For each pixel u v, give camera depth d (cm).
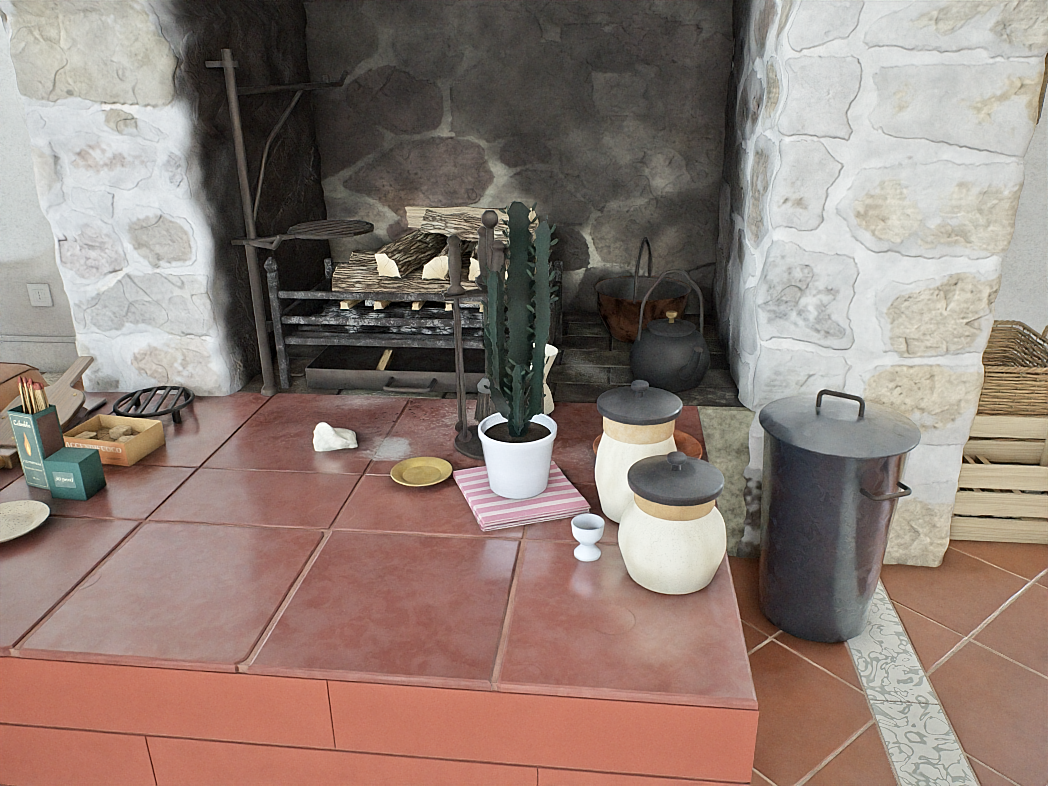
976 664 159.3
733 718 101.3
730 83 218.5
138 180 176.7
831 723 145.9
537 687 103.1
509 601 119.5
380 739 109.2
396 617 116.1
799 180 161.3
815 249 166.4
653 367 188.5
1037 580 184.2
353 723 108.7
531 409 139.5
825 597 160.6
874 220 161.9
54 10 164.8
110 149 175.3
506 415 143.6
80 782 119.0
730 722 101.6
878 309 168.7
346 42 231.0
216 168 185.4
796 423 156.1
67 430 169.1
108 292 187.1
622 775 106.7
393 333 194.5
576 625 113.8
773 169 165.0
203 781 116.0
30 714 115.0
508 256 134.3
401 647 110.2
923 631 168.4
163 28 166.7
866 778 134.7
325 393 194.0
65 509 145.5
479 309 192.0
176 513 143.6
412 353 217.8
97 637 113.0
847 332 171.5
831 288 168.5
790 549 160.3
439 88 232.8
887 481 150.6
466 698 105.0
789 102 156.9
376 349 221.2
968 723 145.4
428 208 207.2
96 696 112.3
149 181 176.9
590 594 120.3
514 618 115.4
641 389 132.2
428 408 184.9
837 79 153.7
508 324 133.9
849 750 140.1
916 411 175.3
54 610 119.2
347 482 153.2
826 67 152.9
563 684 103.2
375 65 233.0
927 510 184.4
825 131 157.0
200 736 112.8
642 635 111.6
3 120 284.1
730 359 203.4
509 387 138.6
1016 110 151.7
